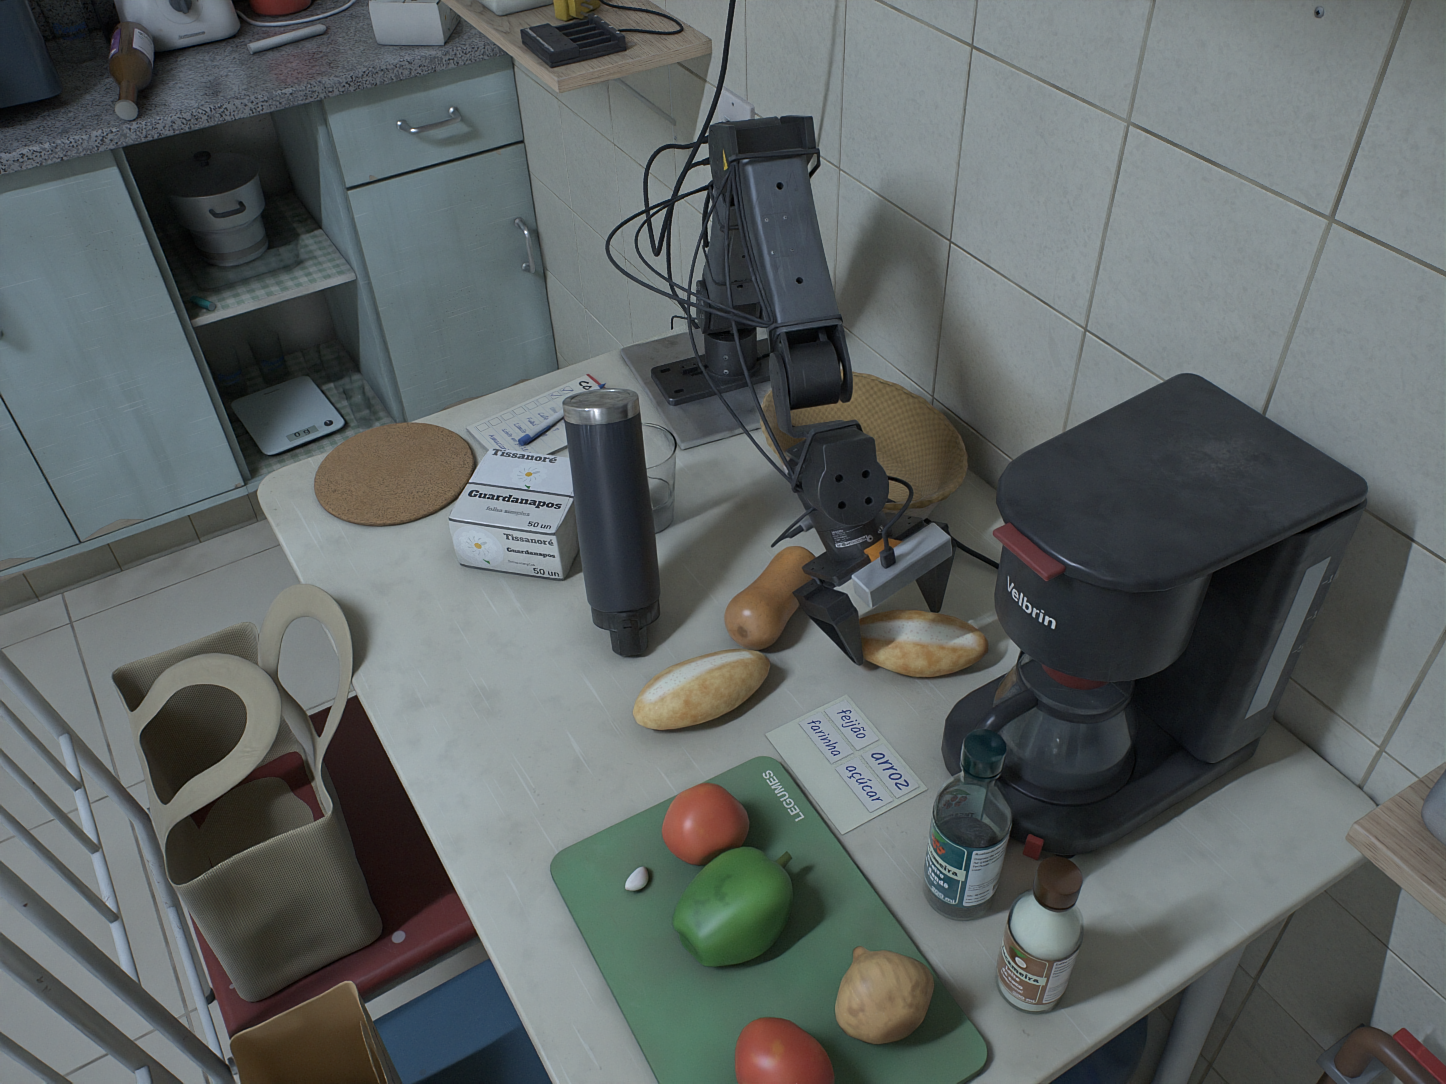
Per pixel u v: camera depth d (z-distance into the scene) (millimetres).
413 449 1419
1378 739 1033
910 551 1043
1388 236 853
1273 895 983
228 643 1348
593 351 2368
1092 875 999
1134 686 974
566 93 2002
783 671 1167
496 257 2362
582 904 982
